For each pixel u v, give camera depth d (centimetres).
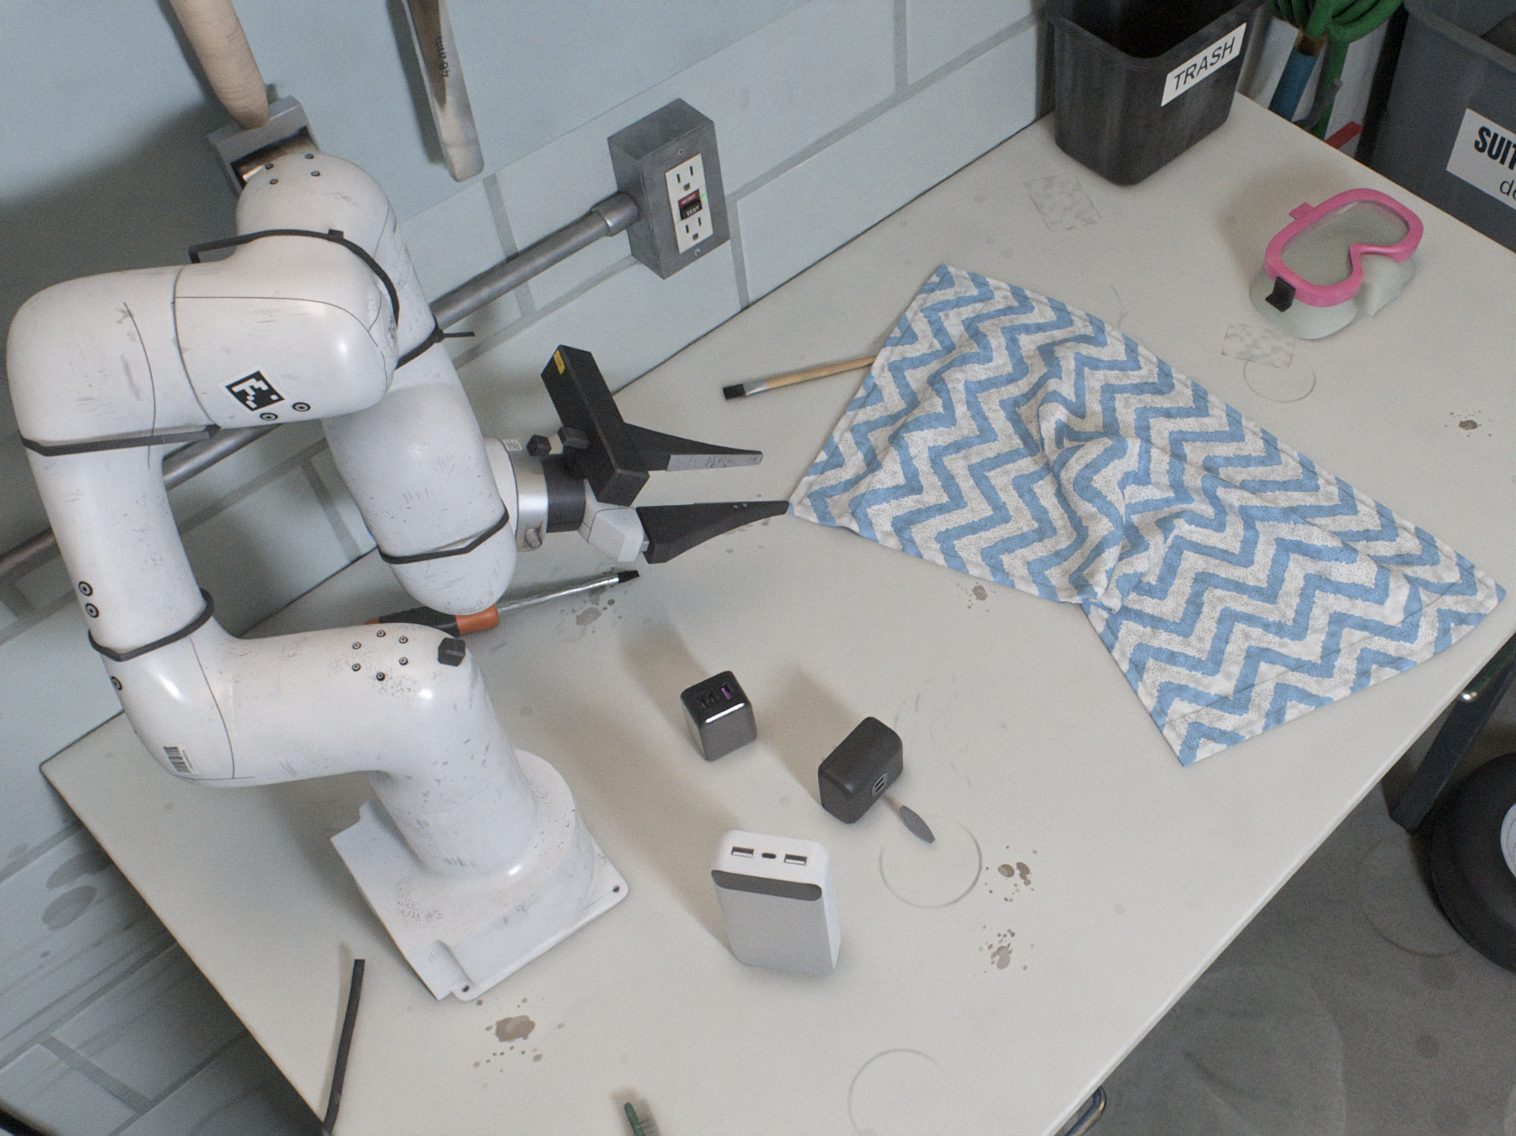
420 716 79.2
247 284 69.7
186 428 72.0
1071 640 115.6
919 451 124.1
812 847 88.3
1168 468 120.6
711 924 101.2
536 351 118.4
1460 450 128.4
